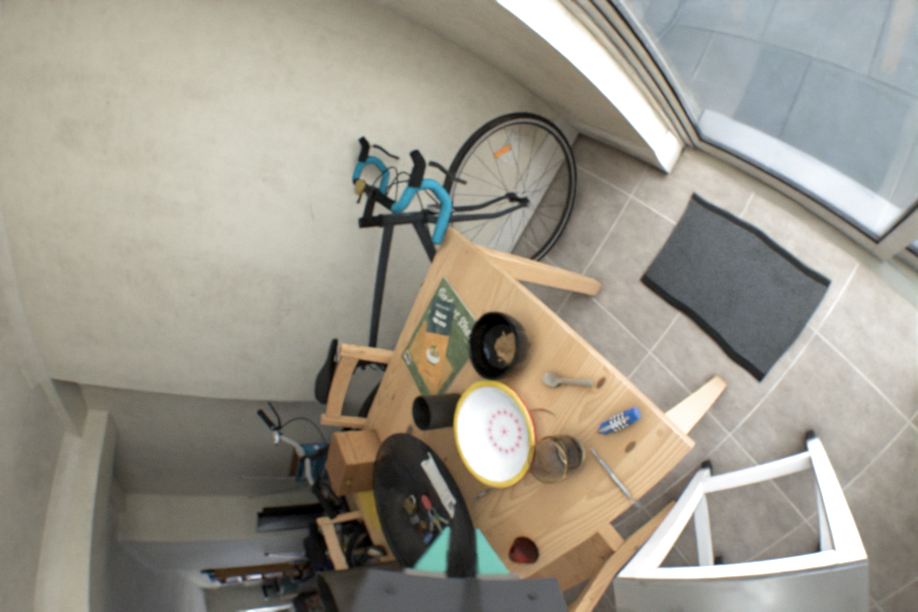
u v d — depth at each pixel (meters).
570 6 0.560
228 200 0.939
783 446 0.651
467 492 0.691
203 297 1.068
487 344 0.686
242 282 1.134
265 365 1.412
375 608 0.113
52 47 0.312
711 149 0.908
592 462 0.481
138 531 1.410
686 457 0.906
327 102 0.929
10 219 0.431
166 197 0.799
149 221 0.799
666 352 1.054
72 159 0.521
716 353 0.906
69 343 0.758
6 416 0.438
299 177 1.035
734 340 0.858
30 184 0.446
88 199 0.616
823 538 0.368
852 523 0.197
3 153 0.337
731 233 0.901
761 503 0.648
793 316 0.705
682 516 0.554
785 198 0.743
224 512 2.092
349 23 0.794
